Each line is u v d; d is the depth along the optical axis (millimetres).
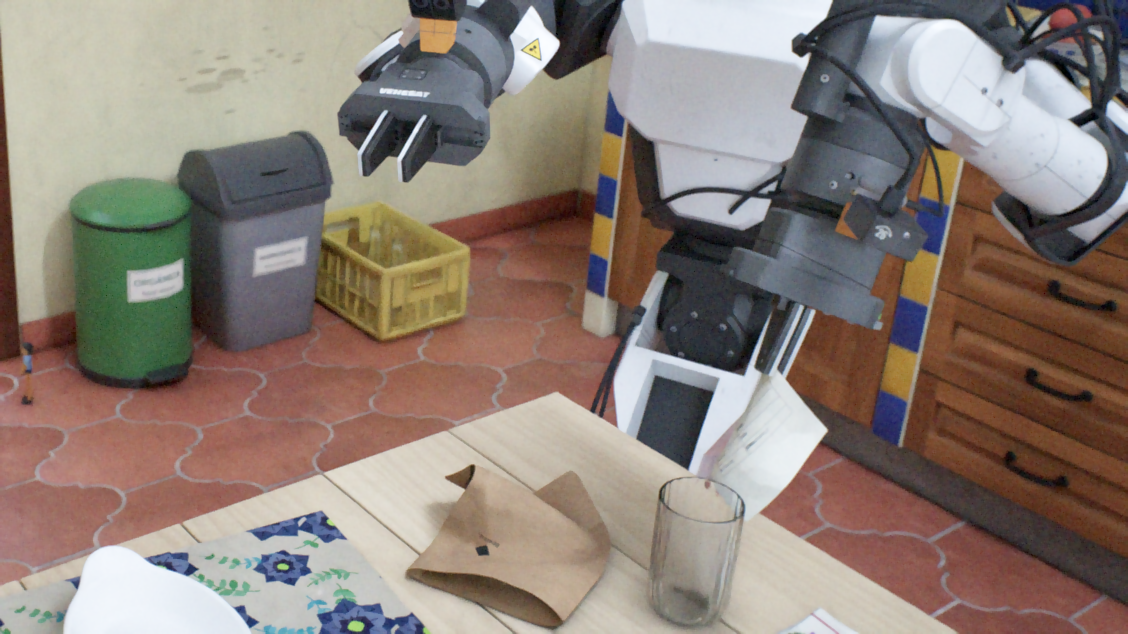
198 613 1017
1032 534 2582
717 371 1581
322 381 3163
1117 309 2319
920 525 2672
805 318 1033
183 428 2950
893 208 946
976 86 991
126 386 3107
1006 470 2553
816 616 1057
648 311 1653
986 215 2484
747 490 1063
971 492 2674
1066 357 2409
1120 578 2454
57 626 1034
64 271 3251
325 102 3531
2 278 3144
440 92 1058
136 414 3000
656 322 1693
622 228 3273
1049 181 1065
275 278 3266
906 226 934
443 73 1089
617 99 1529
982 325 2533
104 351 3088
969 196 2505
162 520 2624
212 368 3217
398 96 1059
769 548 1154
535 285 3705
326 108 3540
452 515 1143
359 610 1062
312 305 3377
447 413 3039
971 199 2503
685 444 1607
